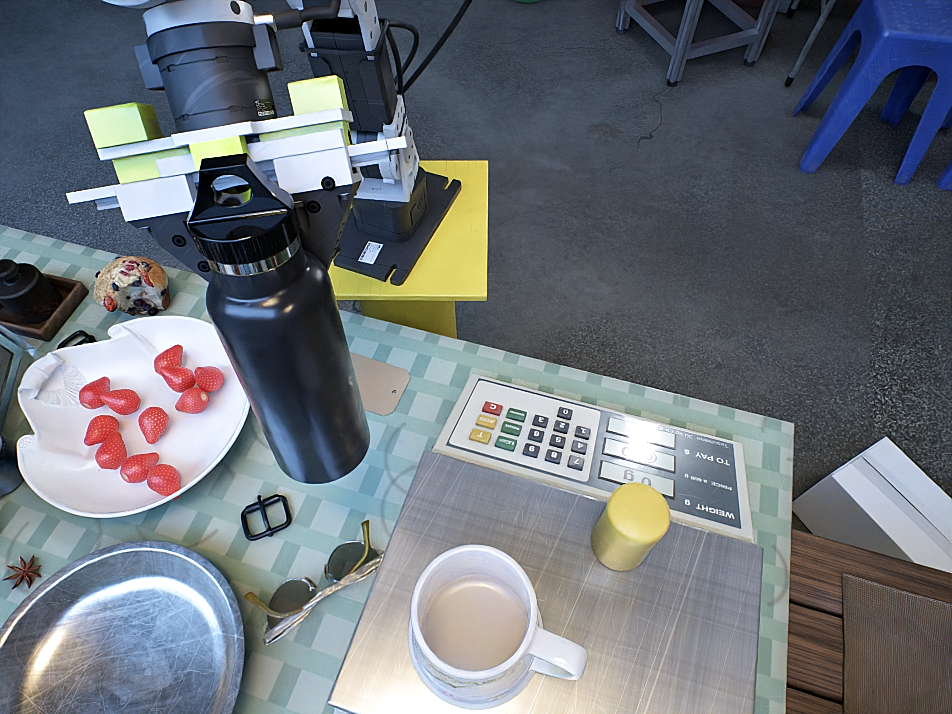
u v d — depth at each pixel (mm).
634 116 2214
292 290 338
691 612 471
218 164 298
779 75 2339
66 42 2556
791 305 1729
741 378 1600
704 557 494
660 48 2453
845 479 1230
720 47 2241
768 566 584
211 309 341
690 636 462
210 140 330
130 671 541
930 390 1570
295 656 547
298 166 346
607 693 442
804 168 2026
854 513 1225
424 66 686
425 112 2247
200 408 657
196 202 306
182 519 619
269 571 589
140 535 610
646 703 438
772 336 1671
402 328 746
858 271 1794
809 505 1339
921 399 1556
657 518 426
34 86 2385
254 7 2685
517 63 2411
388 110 647
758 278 1785
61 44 2549
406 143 356
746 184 2006
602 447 588
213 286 343
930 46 1671
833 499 1262
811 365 1618
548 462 563
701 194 1984
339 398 402
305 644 553
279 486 637
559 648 377
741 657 453
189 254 372
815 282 1774
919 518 1178
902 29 1672
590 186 2013
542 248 1865
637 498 434
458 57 2441
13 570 584
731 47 2260
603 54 2436
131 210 351
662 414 675
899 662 781
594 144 2131
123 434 663
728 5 2365
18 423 683
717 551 496
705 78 2335
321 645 552
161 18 313
